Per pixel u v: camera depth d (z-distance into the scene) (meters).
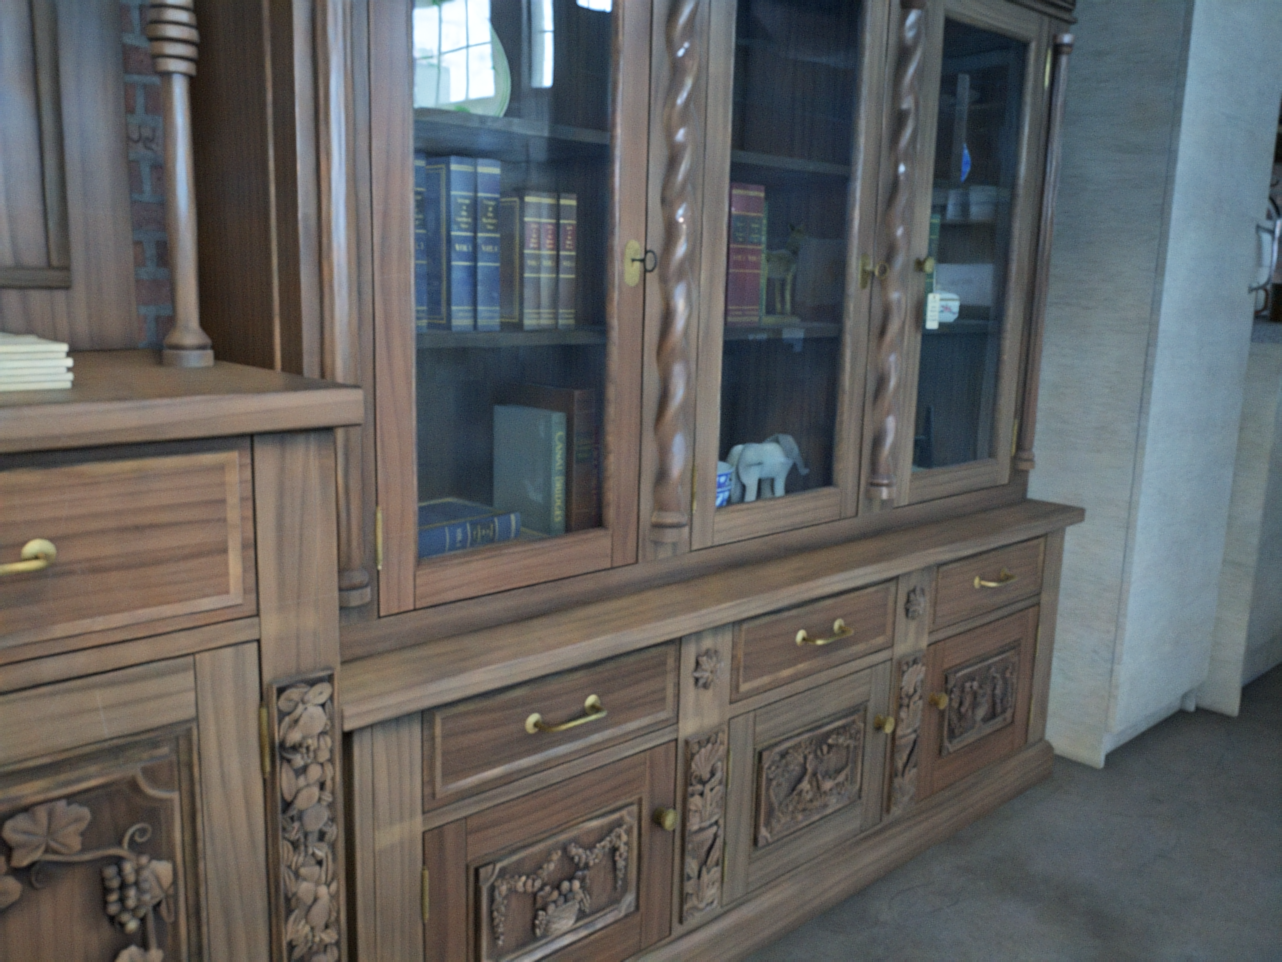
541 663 1.256
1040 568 2.112
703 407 1.536
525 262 1.385
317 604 0.990
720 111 1.471
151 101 1.301
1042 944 1.686
